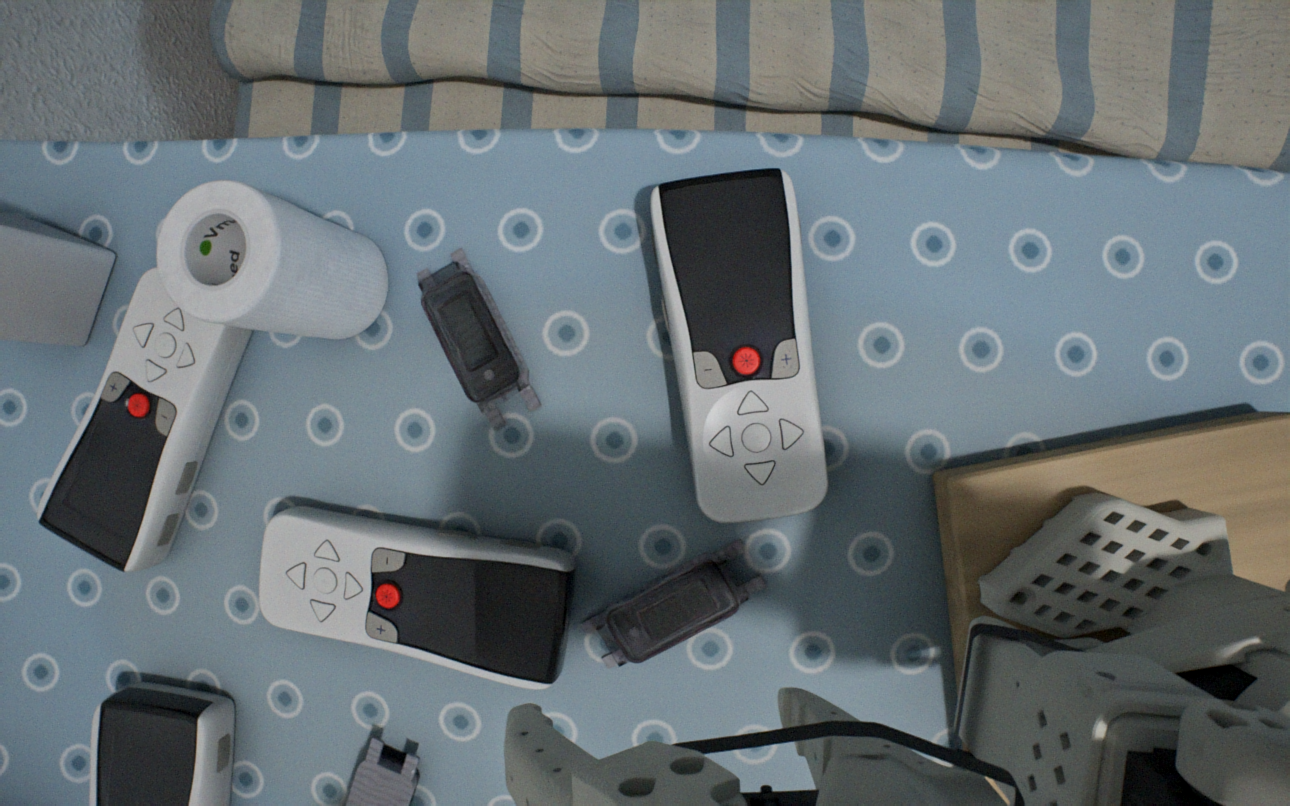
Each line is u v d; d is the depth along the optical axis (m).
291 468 0.259
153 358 0.243
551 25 0.590
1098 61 0.567
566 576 0.232
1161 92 0.563
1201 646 0.168
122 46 0.611
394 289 0.257
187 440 0.245
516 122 0.666
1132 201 0.240
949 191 0.244
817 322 0.247
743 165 0.249
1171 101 0.563
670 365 0.251
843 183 0.247
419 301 0.256
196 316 0.184
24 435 0.267
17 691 0.267
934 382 0.245
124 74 0.615
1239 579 0.199
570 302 0.253
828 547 0.247
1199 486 0.221
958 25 0.574
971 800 0.099
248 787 0.261
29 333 0.239
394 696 0.257
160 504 0.244
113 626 0.265
